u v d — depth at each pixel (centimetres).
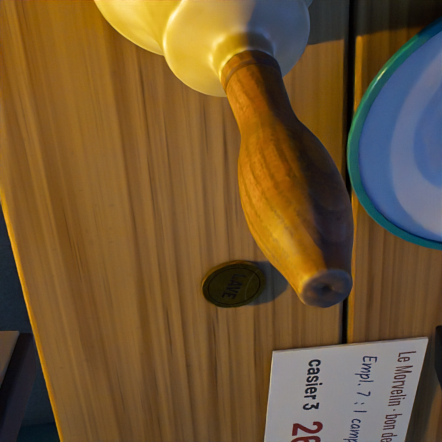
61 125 43.3
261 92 31.5
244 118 31.3
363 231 47.9
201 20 33.9
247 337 52.0
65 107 42.8
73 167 44.7
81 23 40.3
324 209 27.4
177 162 44.8
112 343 51.7
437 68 40.7
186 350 52.3
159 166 44.9
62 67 41.5
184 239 47.6
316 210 27.4
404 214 45.4
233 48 33.2
